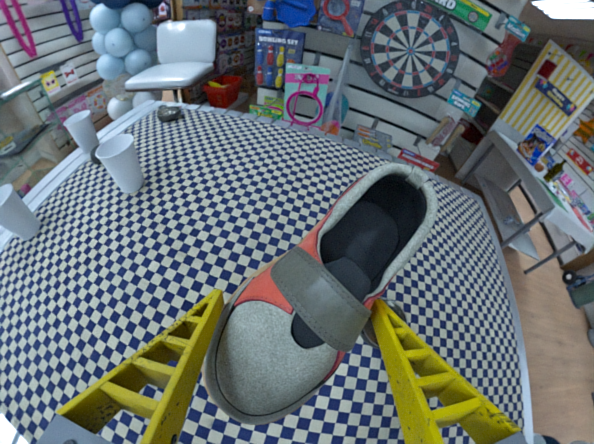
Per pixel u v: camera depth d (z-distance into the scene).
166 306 0.278
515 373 0.262
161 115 0.581
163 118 0.546
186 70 0.859
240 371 0.073
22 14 0.449
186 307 0.284
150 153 0.473
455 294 0.366
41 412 0.126
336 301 0.066
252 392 0.070
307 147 0.574
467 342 0.304
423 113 0.740
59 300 0.229
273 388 0.070
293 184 0.474
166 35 0.873
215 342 0.083
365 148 0.631
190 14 1.143
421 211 0.092
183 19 1.155
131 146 0.328
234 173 0.467
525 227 1.075
